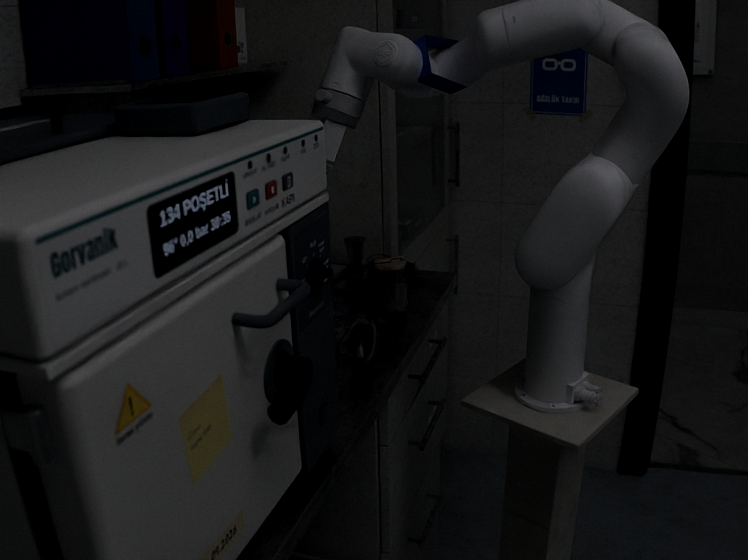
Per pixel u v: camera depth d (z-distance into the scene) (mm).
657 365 2018
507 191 2056
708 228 3081
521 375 1185
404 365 1131
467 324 2223
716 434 2320
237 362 619
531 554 1156
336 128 1043
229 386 608
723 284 3123
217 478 594
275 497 713
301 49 1490
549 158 1984
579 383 1065
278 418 623
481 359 2241
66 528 454
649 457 2187
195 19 1232
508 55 929
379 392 1020
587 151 1939
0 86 1047
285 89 1530
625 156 916
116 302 453
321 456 866
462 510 2054
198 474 562
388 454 1196
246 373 637
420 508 1485
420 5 1959
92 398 433
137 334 481
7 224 386
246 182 614
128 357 468
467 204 2112
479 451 2341
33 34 1061
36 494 457
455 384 2300
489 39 922
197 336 553
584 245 909
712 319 3175
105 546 451
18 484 440
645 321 1996
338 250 1597
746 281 3079
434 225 1942
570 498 1147
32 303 383
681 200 1880
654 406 2057
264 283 662
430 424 1374
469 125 2041
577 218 899
